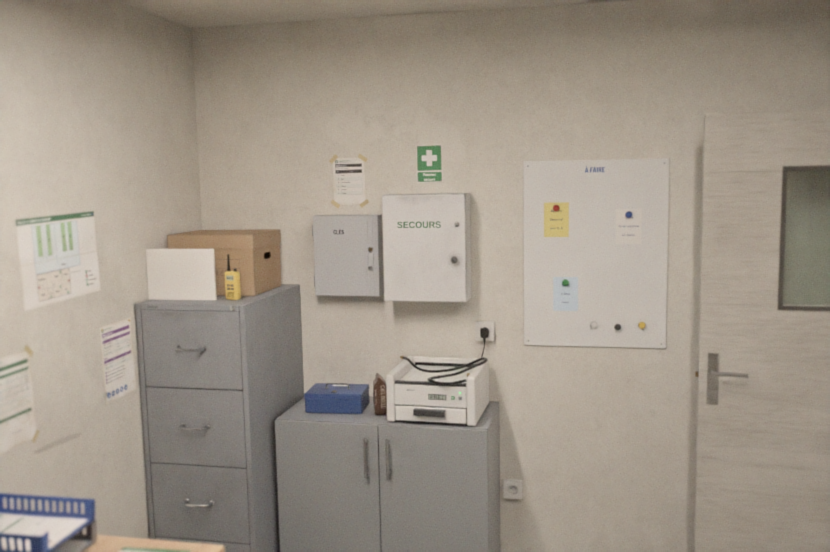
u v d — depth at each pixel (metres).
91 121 2.989
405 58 3.535
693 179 3.346
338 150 3.649
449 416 3.280
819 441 3.072
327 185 3.681
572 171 3.437
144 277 3.349
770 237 3.025
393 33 3.532
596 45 3.361
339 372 3.781
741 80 3.261
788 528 3.139
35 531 2.343
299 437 3.403
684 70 3.302
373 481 3.357
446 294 3.471
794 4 3.187
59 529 2.353
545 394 3.588
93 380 3.012
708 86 3.290
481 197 3.540
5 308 2.559
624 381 3.508
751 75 3.251
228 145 3.757
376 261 3.590
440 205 3.428
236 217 3.793
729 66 3.264
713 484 3.188
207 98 3.750
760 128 2.987
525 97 3.448
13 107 2.587
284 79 3.661
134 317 3.278
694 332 3.421
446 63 3.500
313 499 3.425
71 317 2.882
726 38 3.254
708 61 3.278
